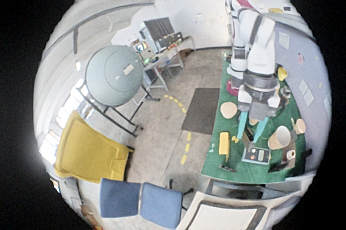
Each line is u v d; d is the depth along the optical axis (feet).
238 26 0.716
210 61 8.284
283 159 0.636
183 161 3.546
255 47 0.259
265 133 1.113
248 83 0.387
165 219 1.096
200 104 5.242
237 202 0.643
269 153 0.827
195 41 10.593
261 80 0.292
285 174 0.458
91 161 1.955
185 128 4.590
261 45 0.225
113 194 1.035
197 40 10.360
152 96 7.593
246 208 0.436
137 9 6.969
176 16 8.014
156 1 6.140
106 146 2.968
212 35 8.965
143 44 5.277
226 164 1.120
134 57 3.202
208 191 1.148
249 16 0.167
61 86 5.502
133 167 3.945
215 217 0.567
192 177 2.970
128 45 14.242
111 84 2.621
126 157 3.963
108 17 4.233
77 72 8.665
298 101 0.877
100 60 2.127
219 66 7.199
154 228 1.280
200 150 3.635
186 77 7.653
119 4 3.333
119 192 1.218
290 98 1.120
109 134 6.579
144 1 5.466
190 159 3.515
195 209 0.780
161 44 8.211
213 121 4.289
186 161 3.509
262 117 0.354
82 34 3.035
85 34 3.559
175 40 9.126
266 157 0.819
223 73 2.504
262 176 0.720
